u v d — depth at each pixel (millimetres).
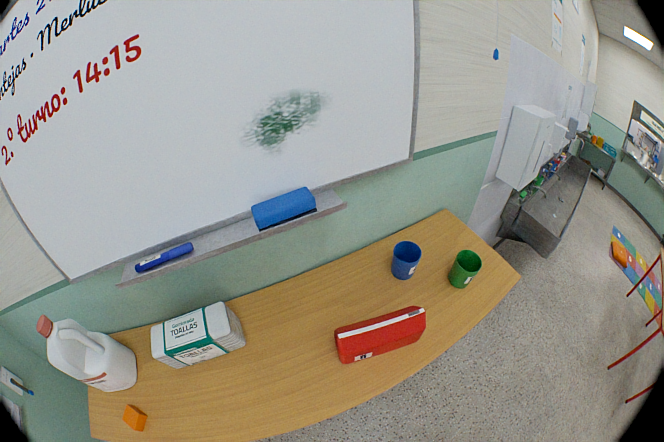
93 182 237
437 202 699
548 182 1182
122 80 192
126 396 287
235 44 240
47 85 112
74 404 326
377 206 576
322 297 532
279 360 414
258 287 570
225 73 259
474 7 324
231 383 369
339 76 328
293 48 275
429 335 417
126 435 196
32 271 210
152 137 259
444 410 802
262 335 462
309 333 461
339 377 376
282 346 440
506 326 1082
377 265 588
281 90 307
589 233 1386
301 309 511
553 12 382
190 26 198
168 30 187
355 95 359
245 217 406
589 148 2158
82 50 128
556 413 433
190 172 318
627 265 814
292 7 235
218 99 276
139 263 313
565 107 946
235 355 422
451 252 583
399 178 550
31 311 224
